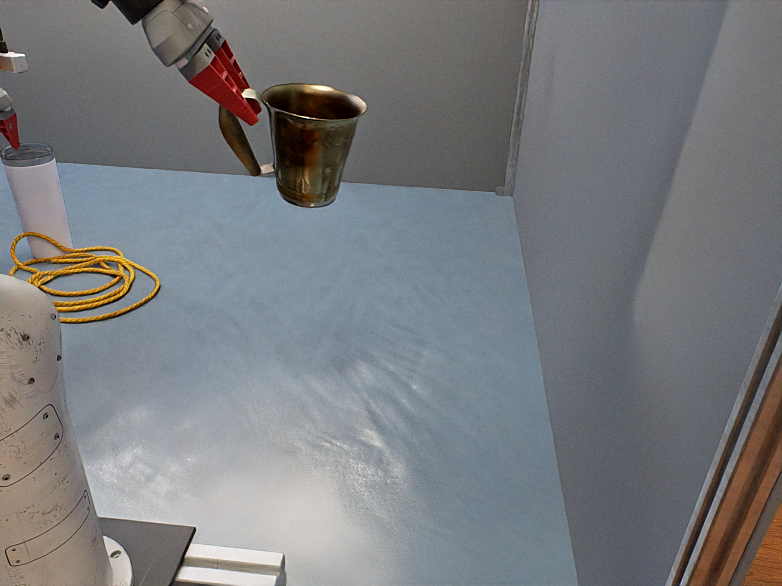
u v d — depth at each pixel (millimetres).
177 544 603
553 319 874
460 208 1467
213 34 583
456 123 1489
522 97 1427
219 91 553
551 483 746
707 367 375
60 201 1158
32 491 441
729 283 356
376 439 800
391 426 821
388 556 653
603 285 624
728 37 384
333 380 900
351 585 623
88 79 1528
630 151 569
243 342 974
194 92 1517
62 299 1065
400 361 944
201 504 703
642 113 543
